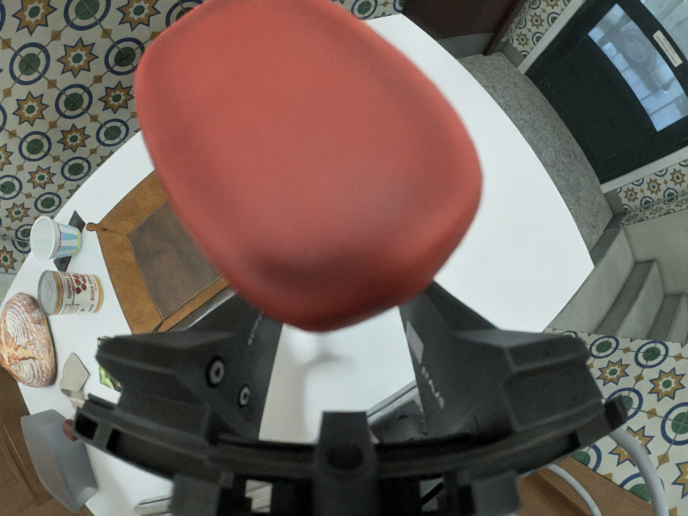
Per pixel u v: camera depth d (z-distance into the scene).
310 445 0.051
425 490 0.151
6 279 0.379
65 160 0.478
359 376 0.341
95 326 0.320
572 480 0.103
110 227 0.311
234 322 0.068
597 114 0.982
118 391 0.286
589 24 0.626
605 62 0.709
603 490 0.209
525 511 0.335
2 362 0.178
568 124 1.242
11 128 0.230
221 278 0.344
